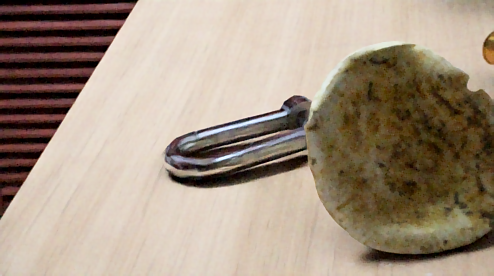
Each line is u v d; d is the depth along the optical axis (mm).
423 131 351
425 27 522
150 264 341
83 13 1544
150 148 417
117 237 357
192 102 455
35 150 1621
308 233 353
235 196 378
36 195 387
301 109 414
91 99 464
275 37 521
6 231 365
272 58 496
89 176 398
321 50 502
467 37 507
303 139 397
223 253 344
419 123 351
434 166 350
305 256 340
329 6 559
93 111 452
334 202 337
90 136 430
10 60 1570
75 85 1578
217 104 452
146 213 371
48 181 397
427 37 510
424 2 556
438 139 351
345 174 338
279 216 364
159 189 386
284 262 338
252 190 382
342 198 337
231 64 492
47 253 351
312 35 521
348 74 345
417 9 547
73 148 421
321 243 347
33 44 1557
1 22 1553
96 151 417
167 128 433
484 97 343
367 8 552
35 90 1584
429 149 350
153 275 335
